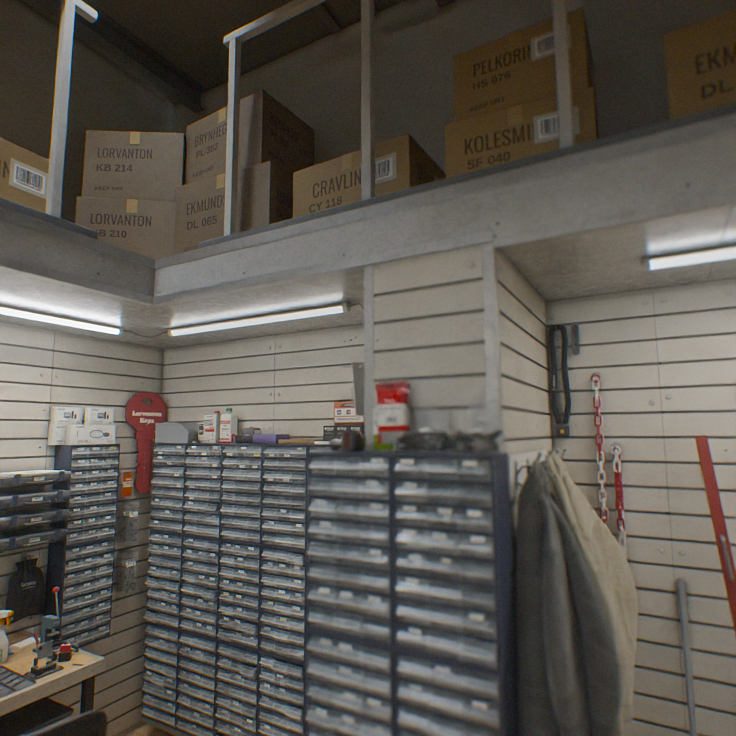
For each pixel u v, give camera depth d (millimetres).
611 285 2095
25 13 2958
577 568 1448
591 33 2400
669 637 1991
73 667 2282
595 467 2182
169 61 3410
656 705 1989
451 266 1664
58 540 2669
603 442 2155
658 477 2065
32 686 2112
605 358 2207
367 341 1788
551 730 1384
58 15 2835
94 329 2731
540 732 1380
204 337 3190
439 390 1639
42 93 3013
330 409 2875
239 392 3224
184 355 3507
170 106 3840
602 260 1788
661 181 1378
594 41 2389
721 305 2021
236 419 3148
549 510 1499
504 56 1930
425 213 1719
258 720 2714
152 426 3417
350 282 2035
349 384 2830
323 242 1918
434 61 2801
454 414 1606
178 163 2671
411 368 1696
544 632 1379
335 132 3088
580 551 1472
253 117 2454
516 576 1526
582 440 2218
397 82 2905
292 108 3280
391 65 2938
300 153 2653
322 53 3204
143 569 3367
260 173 2376
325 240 1914
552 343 2284
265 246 2059
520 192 1566
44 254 1949
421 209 1728
